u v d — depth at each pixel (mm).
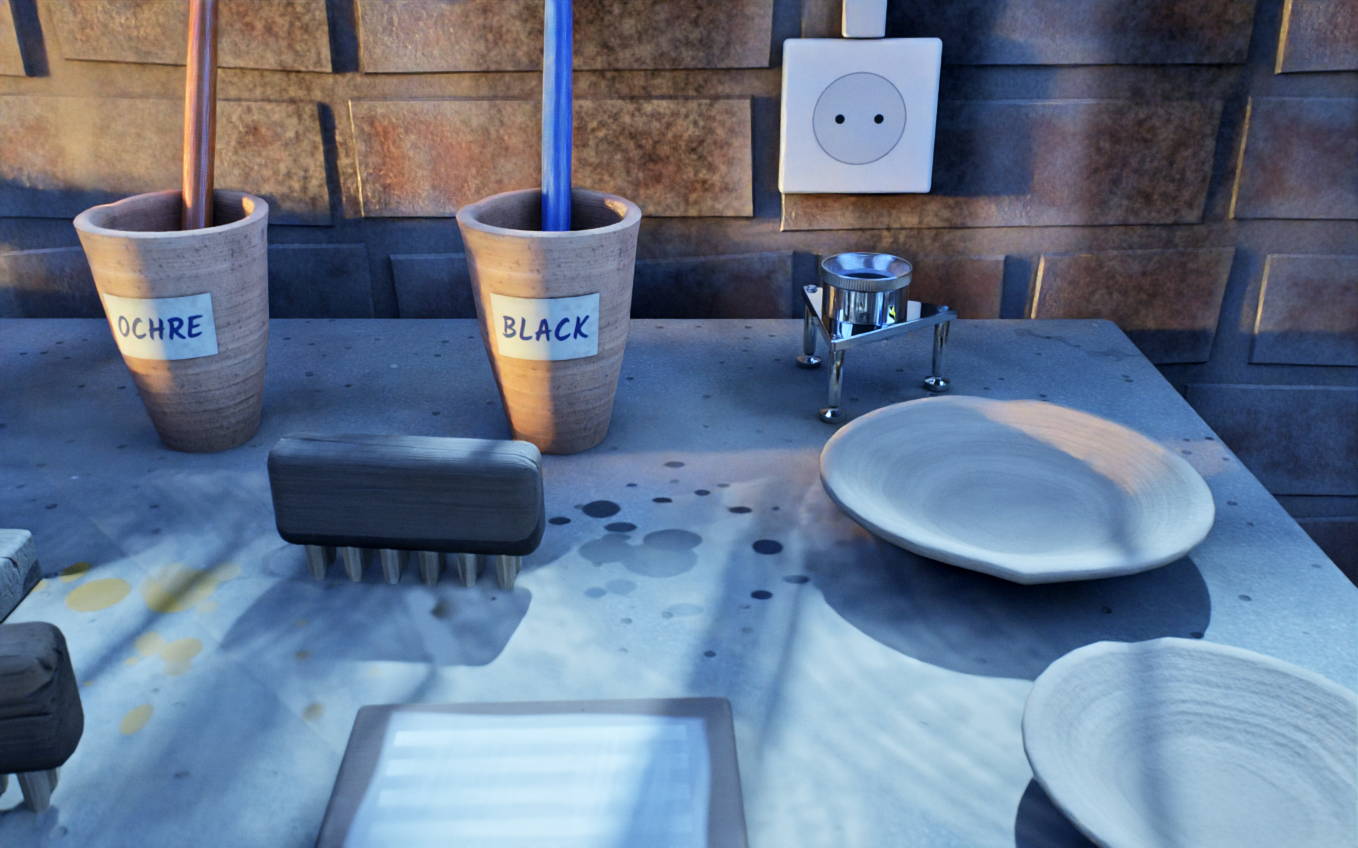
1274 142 670
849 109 658
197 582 440
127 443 548
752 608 422
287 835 325
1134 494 456
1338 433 739
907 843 320
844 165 671
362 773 330
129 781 344
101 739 362
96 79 676
